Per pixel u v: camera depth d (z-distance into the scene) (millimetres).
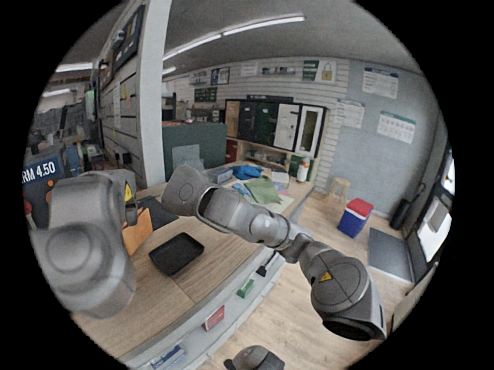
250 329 851
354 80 1916
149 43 473
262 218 224
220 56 2828
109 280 56
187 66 3585
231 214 194
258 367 257
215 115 3701
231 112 3147
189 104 4480
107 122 1136
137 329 190
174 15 1221
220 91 3636
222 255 388
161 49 523
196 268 344
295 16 1157
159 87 597
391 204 2034
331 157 2550
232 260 377
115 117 883
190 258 348
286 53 2312
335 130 2378
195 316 453
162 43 512
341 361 554
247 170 885
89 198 78
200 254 384
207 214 201
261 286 857
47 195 153
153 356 291
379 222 2046
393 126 1748
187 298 272
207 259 372
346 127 2248
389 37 870
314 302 133
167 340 354
